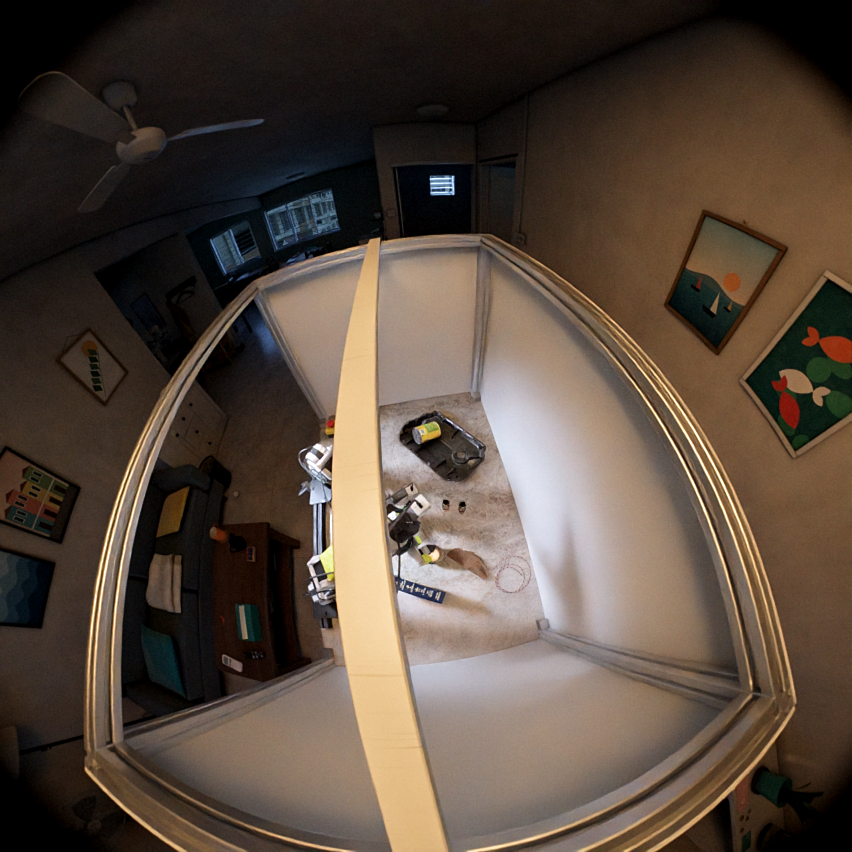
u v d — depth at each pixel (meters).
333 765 0.138
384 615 0.120
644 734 0.092
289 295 0.712
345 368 0.234
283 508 1.777
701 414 0.618
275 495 1.841
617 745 0.098
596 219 0.791
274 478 1.930
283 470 1.970
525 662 0.501
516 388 0.801
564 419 0.541
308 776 0.106
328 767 0.132
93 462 0.761
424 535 0.946
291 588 1.428
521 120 0.731
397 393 1.263
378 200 3.829
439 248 0.686
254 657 0.787
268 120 0.510
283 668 0.861
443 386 1.275
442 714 0.303
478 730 0.228
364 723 0.078
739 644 0.074
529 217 1.336
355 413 0.200
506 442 1.006
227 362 3.139
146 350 1.336
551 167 0.832
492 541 0.915
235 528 1.232
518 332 0.683
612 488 0.390
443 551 0.907
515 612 0.754
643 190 0.447
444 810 0.072
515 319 0.678
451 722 0.268
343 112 0.720
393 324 0.928
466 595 0.808
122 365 1.045
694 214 0.319
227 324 0.478
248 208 2.627
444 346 1.063
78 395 0.624
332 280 0.714
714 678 0.085
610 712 0.163
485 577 0.827
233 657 0.773
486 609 0.772
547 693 0.295
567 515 0.576
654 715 0.112
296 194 3.160
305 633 1.248
